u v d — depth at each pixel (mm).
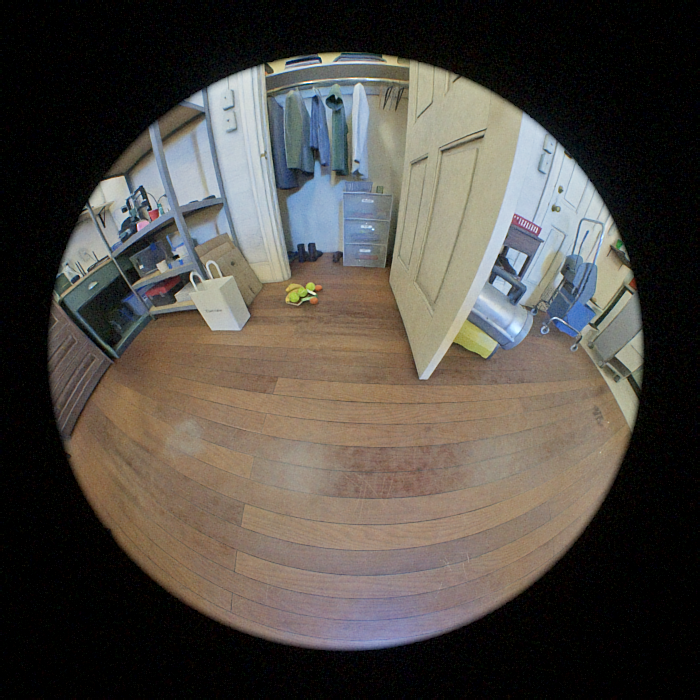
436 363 583
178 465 405
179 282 1003
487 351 698
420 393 642
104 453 303
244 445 501
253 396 634
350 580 232
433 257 524
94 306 594
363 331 880
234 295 810
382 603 172
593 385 531
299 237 1652
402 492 411
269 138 538
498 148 122
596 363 661
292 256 1606
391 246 1673
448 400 614
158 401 570
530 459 392
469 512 332
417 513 361
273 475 444
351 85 418
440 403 608
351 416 589
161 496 305
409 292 797
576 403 488
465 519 320
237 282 978
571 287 626
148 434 452
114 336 736
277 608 147
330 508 386
